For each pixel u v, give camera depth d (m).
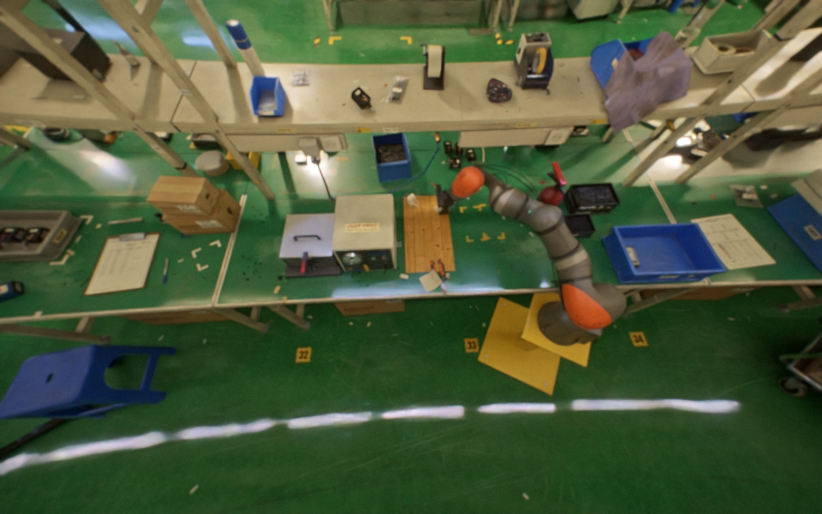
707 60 1.390
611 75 1.304
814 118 1.436
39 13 3.728
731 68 1.391
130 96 1.286
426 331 2.149
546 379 2.003
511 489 1.751
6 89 1.265
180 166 1.440
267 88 1.302
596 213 1.662
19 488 1.782
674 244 1.583
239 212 1.648
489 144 1.401
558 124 1.327
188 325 2.153
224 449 1.824
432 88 1.356
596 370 2.050
